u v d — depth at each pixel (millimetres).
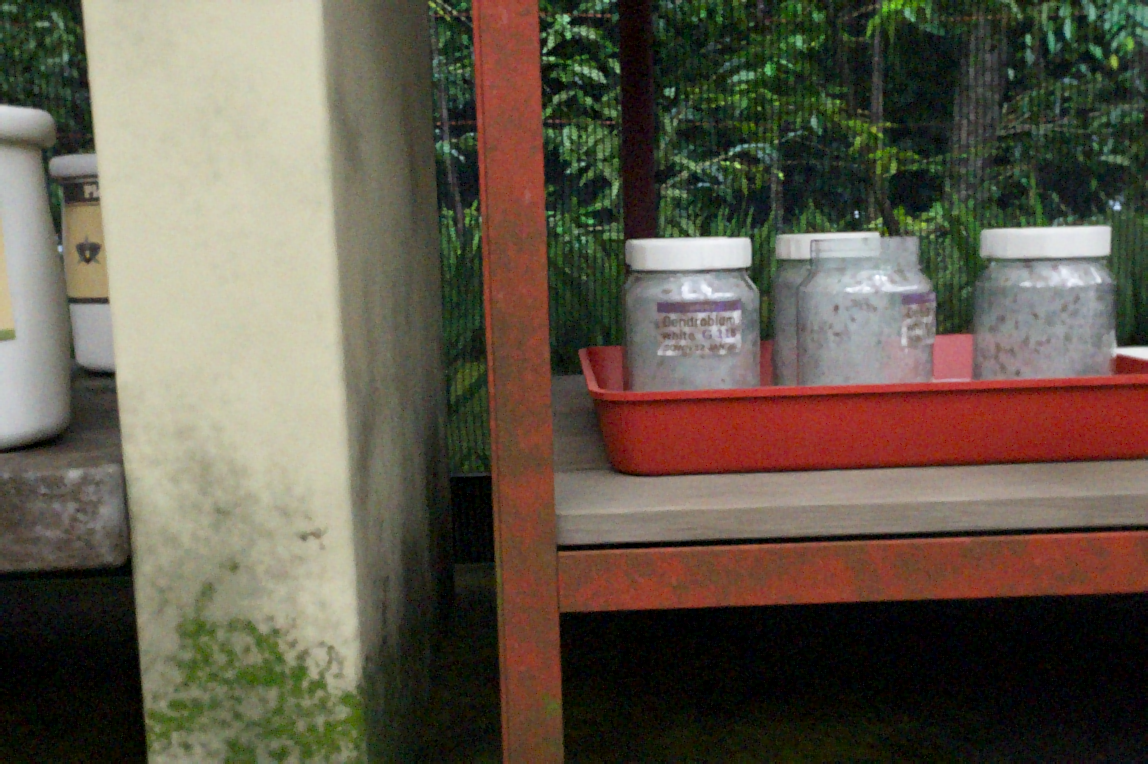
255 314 531
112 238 524
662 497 571
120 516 538
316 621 552
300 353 534
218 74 516
